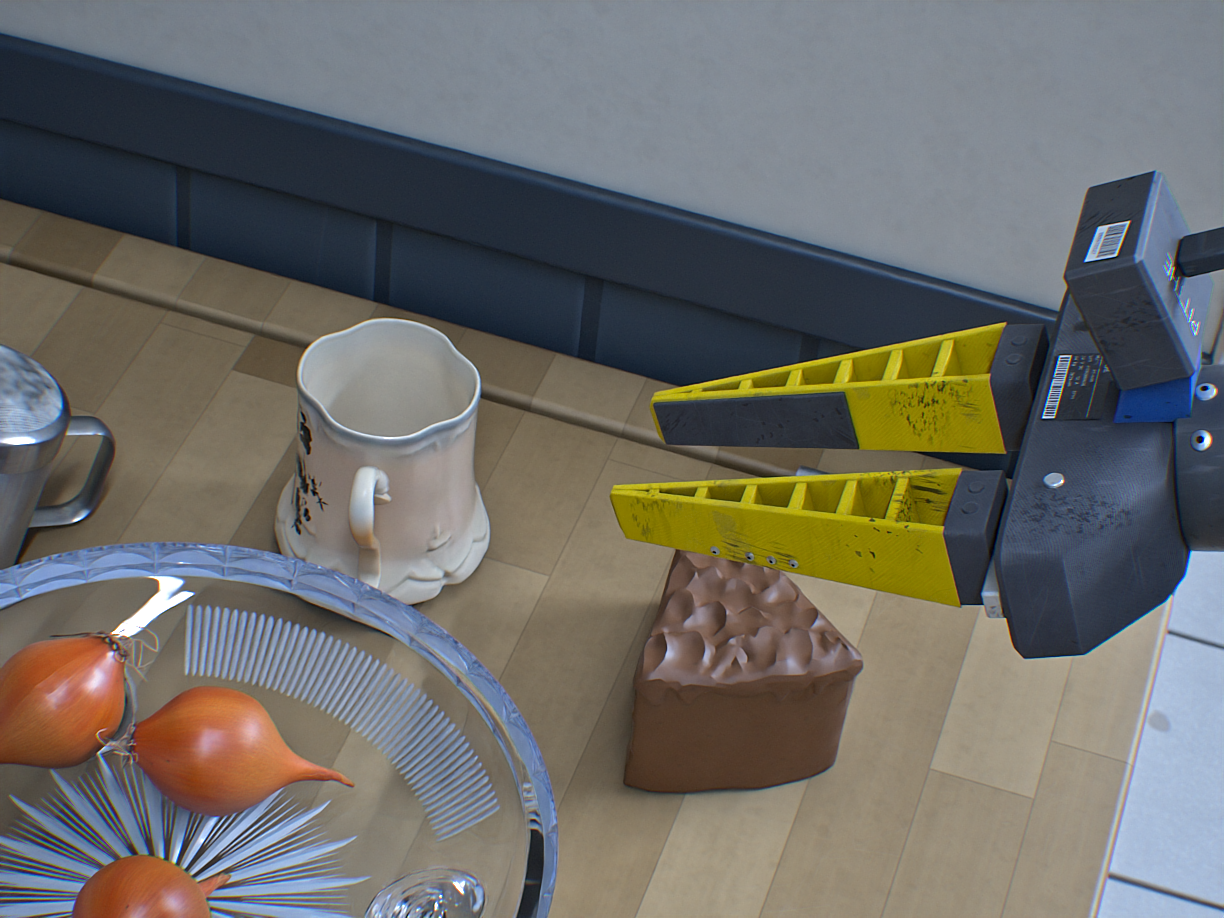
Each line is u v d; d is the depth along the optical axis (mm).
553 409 1169
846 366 822
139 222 1234
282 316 1196
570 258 1158
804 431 828
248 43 1147
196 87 1166
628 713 1041
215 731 922
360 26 1123
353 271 1213
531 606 1078
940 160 1076
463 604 1076
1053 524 725
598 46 1093
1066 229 1078
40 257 1212
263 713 937
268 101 1162
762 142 1098
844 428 822
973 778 1031
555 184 1137
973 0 1025
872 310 1126
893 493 767
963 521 748
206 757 919
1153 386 735
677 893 978
